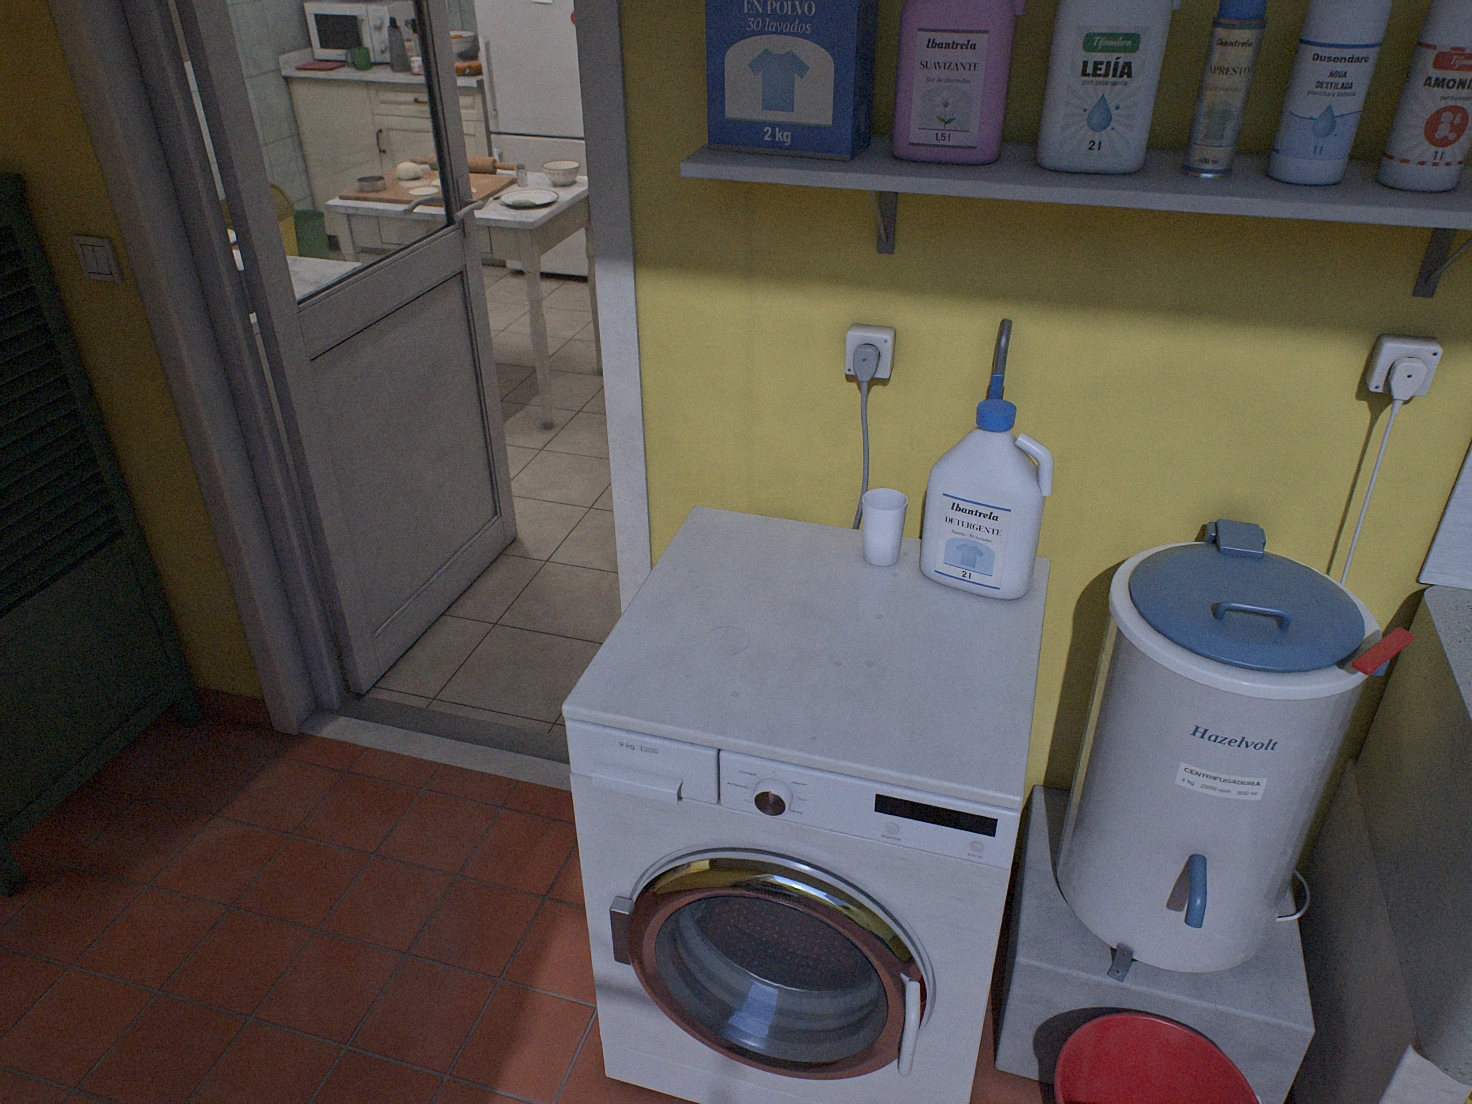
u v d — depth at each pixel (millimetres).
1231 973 1749
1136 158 1353
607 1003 1790
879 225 1586
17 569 2177
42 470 2207
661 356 1860
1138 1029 1738
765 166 1415
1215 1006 1702
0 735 2193
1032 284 1620
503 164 4114
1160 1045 1739
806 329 1759
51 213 2080
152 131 2015
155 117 2012
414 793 2505
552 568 3282
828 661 1536
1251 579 1566
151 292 2091
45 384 2259
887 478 1856
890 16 1491
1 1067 1958
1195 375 1620
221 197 5089
